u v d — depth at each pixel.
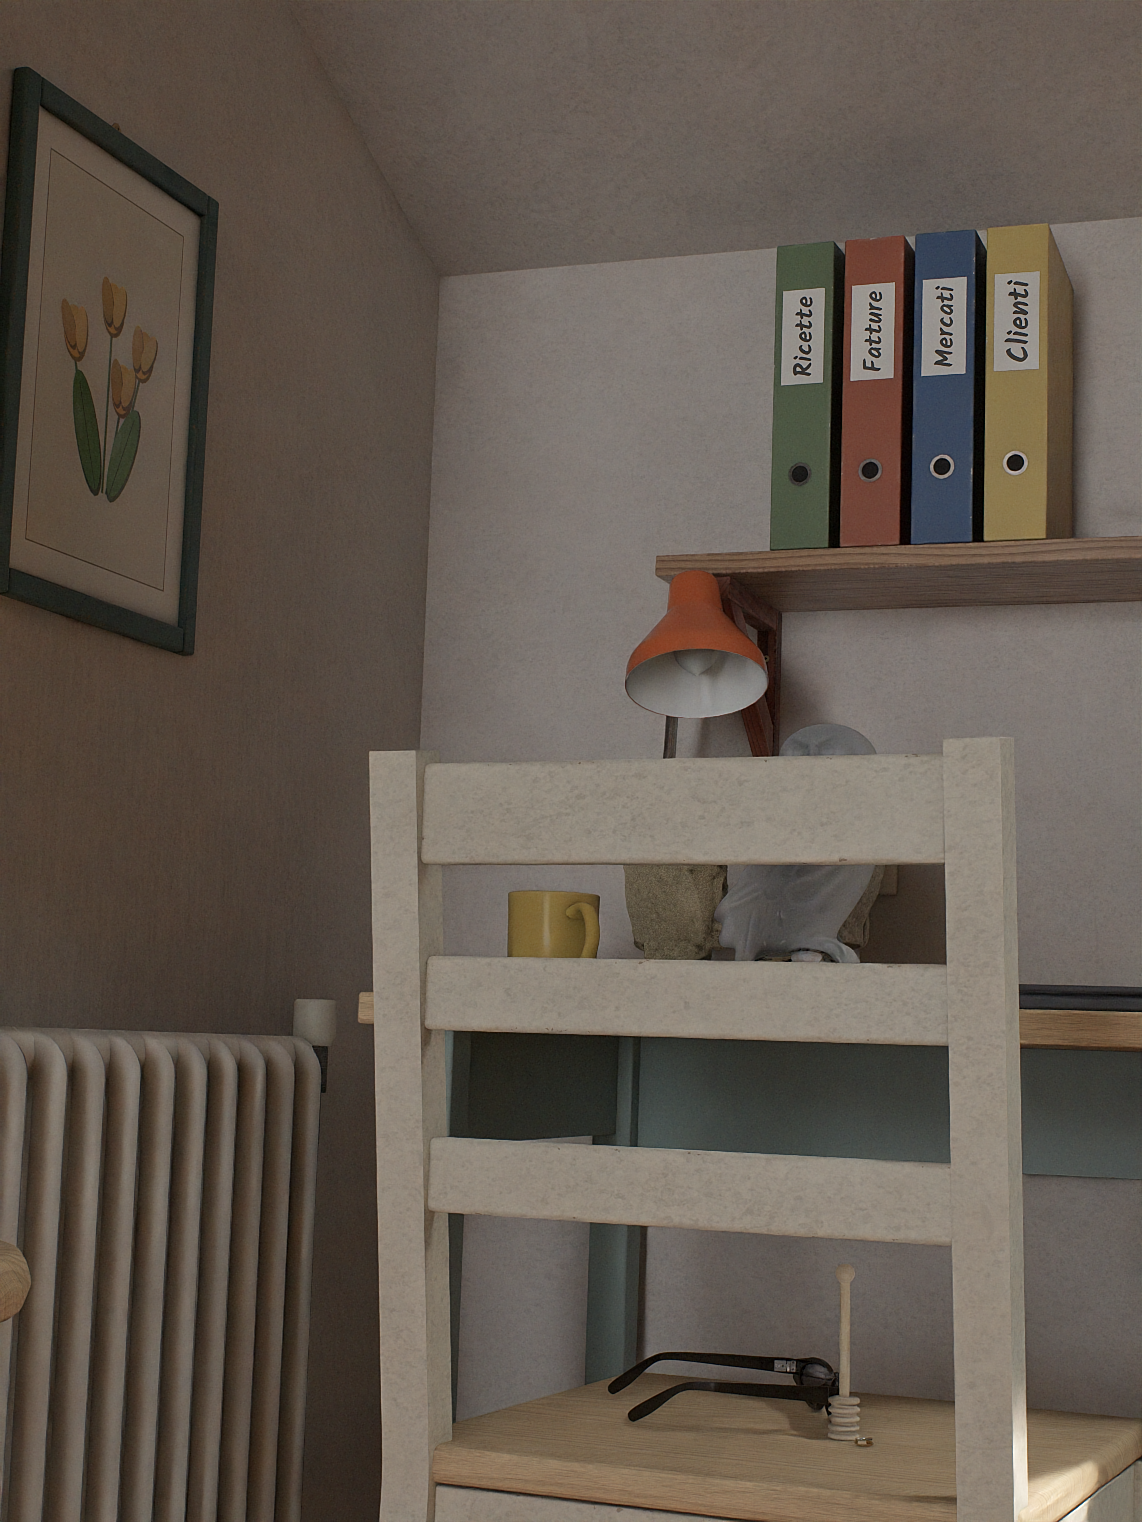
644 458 2.429
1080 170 2.240
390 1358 1.439
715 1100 2.265
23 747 1.777
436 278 2.528
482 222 2.445
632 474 2.431
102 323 1.874
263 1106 1.902
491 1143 1.421
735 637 2.050
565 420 2.465
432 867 1.448
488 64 2.236
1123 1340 2.156
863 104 2.206
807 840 1.334
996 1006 1.286
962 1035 1.293
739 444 2.396
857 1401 1.511
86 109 1.841
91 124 1.848
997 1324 1.286
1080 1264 2.178
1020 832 2.248
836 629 2.336
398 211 2.437
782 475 2.165
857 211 2.340
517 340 2.496
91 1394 1.691
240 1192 1.887
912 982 1.313
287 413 2.195
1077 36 2.089
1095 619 2.249
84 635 1.860
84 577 1.845
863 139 2.248
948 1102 2.189
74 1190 1.656
